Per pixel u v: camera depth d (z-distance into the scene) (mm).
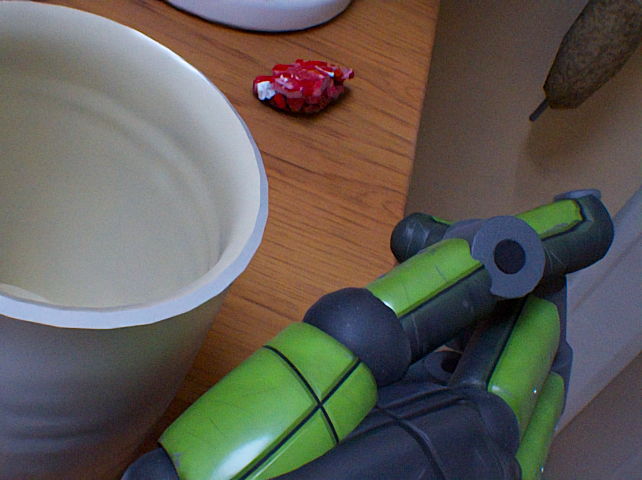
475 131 659
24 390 218
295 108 402
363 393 222
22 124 272
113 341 212
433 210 704
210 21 422
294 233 373
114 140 273
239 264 225
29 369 213
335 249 375
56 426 229
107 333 208
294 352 223
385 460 214
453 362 309
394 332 229
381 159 410
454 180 686
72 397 223
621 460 974
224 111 250
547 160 664
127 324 208
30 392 219
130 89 261
